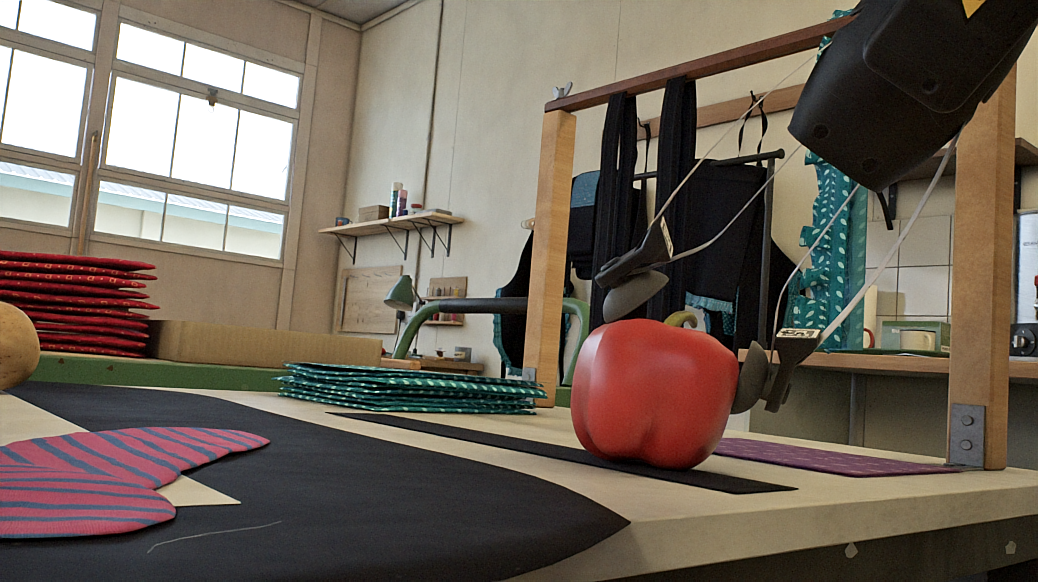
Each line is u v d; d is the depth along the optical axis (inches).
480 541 8.09
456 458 14.72
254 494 9.62
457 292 167.53
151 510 7.87
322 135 209.98
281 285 201.58
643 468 15.64
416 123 190.94
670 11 134.27
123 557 6.46
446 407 27.61
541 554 7.74
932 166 93.55
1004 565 19.16
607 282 16.59
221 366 33.31
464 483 11.82
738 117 120.44
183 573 6.16
